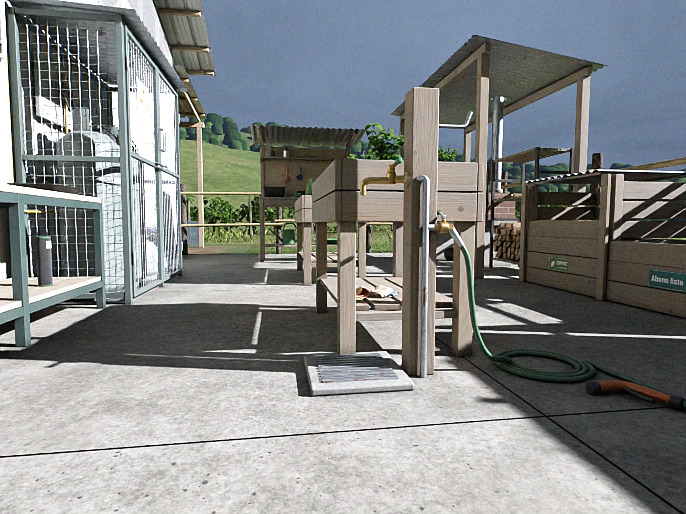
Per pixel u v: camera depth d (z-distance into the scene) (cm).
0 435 103.2
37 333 198.3
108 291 283.5
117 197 286.2
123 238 265.6
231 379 140.5
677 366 154.5
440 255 626.7
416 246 141.1
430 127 138.9
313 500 79.2
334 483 84.4
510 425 108.9
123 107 260.3
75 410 117.0
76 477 86.2
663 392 126.1
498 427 107.9
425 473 87.9
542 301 283.7
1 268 243.4
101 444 99.1
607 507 77.5
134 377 142.1
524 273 375.7
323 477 86.4
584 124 405.0
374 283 223.9
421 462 91.9
